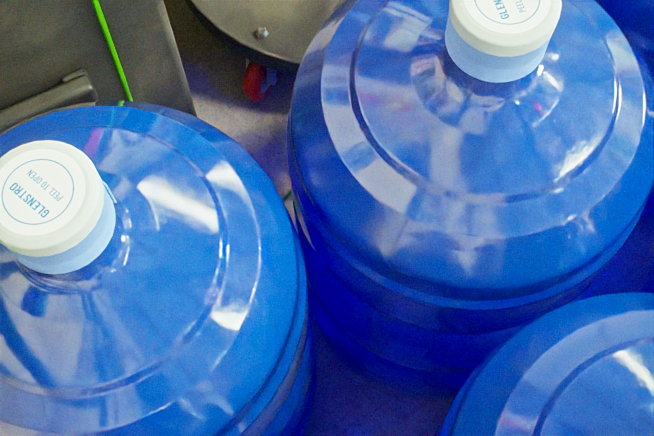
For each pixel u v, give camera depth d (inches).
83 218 18.98
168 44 29.07
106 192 20.28
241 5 39.51
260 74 40.04
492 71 21.58
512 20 20.66
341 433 36.31
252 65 40.04
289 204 40.05
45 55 26.65
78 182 19.24
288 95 42.11
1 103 27.53
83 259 20.05
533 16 20.69
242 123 41.58
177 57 30.02
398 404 36.72
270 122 41.59
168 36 28.77
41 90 27.92
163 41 28.80
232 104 41.96
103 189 19.70
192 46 43.15
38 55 26.50
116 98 30.17
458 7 20.85
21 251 18.99
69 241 18.98
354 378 37.13
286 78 42.45
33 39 25.82
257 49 37.43
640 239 39.29
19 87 27.30
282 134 41.35
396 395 36.86
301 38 38.85
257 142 41.21
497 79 21.88
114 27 27.08
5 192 19.16
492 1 20.85
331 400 36.80
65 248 19.14
